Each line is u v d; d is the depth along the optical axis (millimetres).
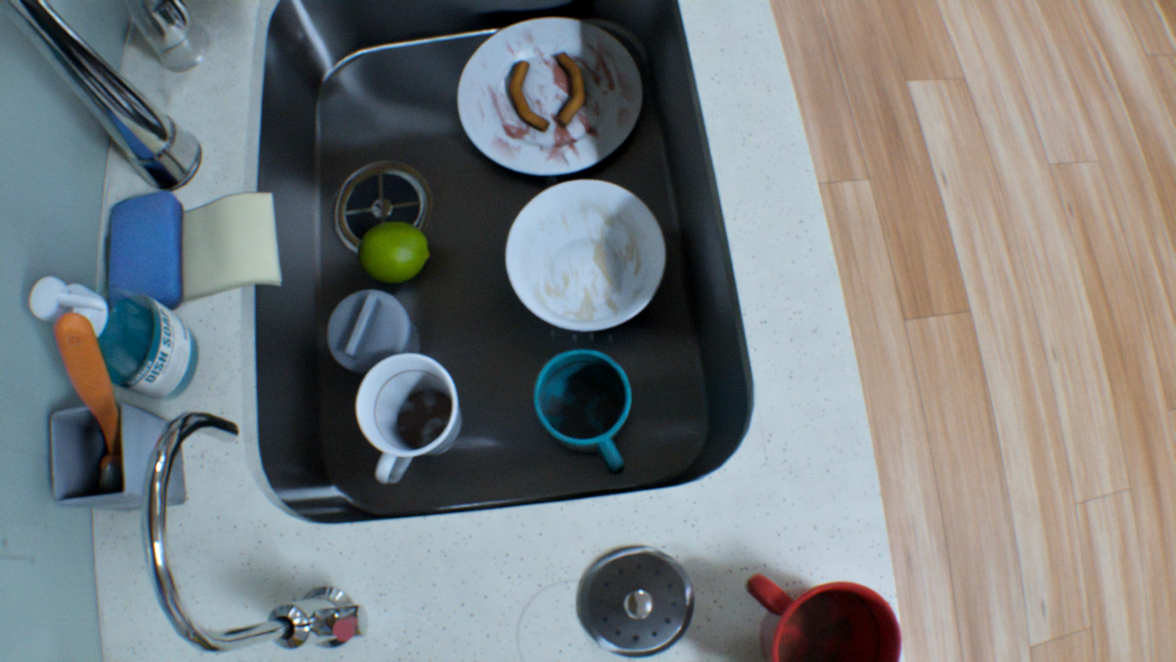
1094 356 1502
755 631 559
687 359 789
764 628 533
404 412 767
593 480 757
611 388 774
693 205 761
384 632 557
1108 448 1448
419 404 769
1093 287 1544
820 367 614
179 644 549
